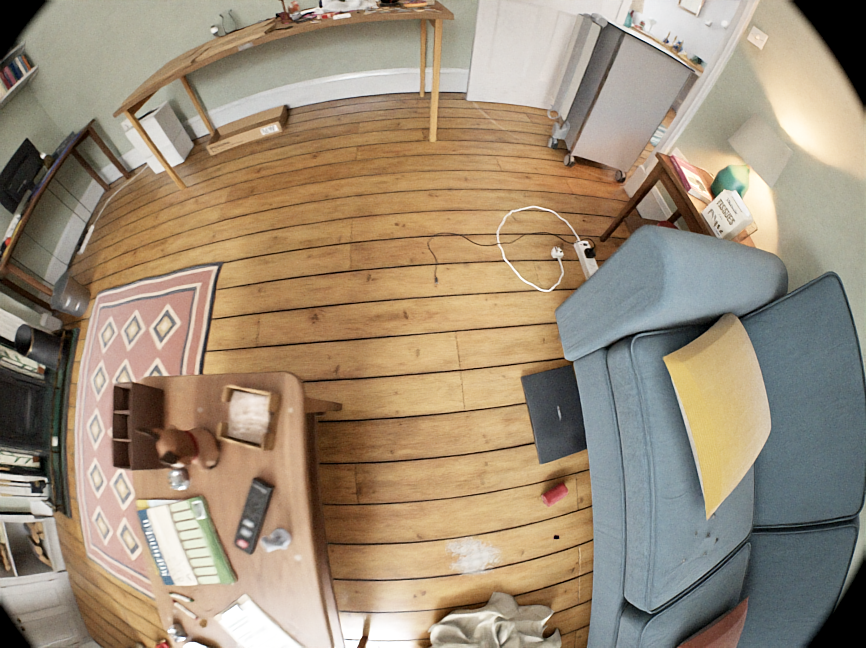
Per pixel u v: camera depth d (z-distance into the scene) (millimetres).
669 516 410
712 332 477
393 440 900
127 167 1462
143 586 579
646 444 487
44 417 753
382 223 1186
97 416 844
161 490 442
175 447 370
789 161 301
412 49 1304
